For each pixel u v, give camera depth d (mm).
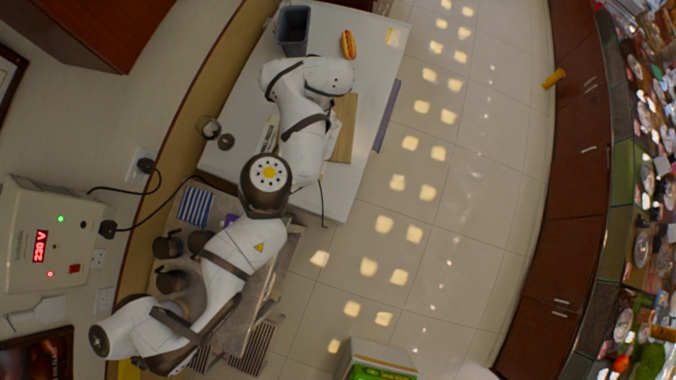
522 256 1725
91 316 669
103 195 663
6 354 287
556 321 1161
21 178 352
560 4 1806
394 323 1705
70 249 471
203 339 443
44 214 382
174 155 966
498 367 1492
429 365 1635
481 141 1879
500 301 1682
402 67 2001
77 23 230
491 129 1891
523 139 1867
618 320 779
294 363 1684
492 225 1777
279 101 669
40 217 372
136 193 755
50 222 402
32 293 422
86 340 641
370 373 1245
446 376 1610
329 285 1769
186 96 909
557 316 1170
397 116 1936
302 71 666
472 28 2050
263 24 1173
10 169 334
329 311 1739
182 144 993
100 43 285
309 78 671
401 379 1235
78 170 546
